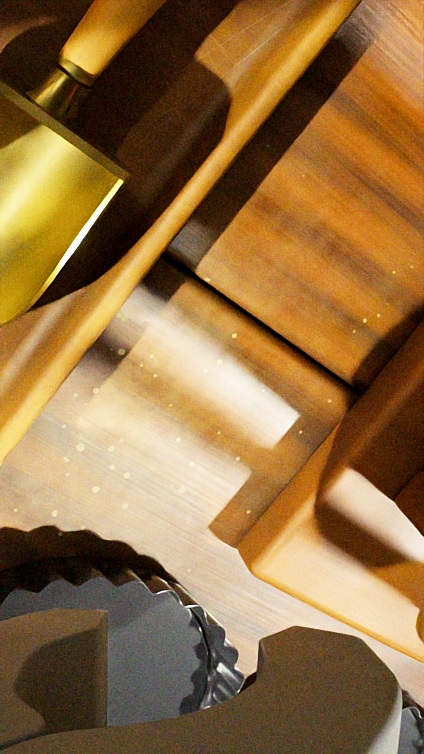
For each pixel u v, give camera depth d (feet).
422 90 0.964
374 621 1.153
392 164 0.988
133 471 1.044
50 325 0.922
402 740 1.345
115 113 0.864
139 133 0.878
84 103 0.852
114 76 0.850
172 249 0.958
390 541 1.109
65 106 0.768
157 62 0.856
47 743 0.477
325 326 1.041
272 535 1.074
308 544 1.075
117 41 0.755
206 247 0.966
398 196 1.004
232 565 1.133
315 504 1.058
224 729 0.501
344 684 0.566
